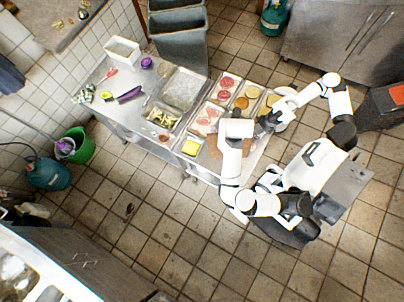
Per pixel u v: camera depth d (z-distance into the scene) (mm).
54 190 2349
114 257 2053
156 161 2476
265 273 2006
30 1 1967
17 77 1739
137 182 2418
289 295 1929
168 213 2275
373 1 1771
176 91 1665
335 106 1107
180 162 1911
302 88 2587
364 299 1882
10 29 1723
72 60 2198
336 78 1119
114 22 2422
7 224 1493
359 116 2236
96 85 1769
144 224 2263
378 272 1931
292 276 1975
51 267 1345
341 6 1882
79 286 1286
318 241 2046
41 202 2457
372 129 2299
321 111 2468
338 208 959
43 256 1365
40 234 1613
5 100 1862
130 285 1665
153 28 2089
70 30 1832
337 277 1938
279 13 2601
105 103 1702
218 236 2153
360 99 2467
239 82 1682
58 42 1800
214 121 1597
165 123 1566
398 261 1949
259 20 2996
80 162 2507
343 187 945
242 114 1592
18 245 1411
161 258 2141
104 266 1725
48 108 2204
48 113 2228
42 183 2156
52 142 2422
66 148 2318
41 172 2133
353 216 2083
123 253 2191
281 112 1184
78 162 2490
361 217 2074
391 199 2101
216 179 1910
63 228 2174
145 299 1644
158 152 2214
